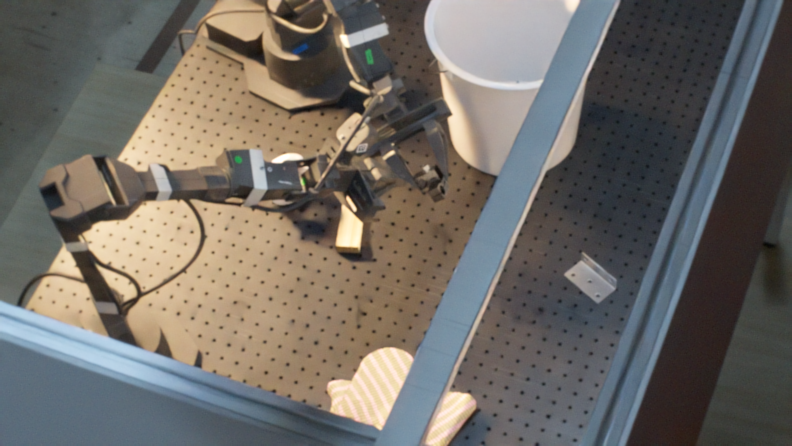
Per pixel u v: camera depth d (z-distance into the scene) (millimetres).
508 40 2729
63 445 1571
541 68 2761
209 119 2791
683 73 2795
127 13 4073
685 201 1474
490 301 2536
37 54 4007
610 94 2775
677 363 1597
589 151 2710
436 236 2620
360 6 2510
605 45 2843
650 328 1394
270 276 2587
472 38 2700
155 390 1384
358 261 2595
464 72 2473
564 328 2499
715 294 1840
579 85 1543
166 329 2526
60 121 3870
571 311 2516
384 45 2871
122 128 3841
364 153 2332
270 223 2650
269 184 2286
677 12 2882
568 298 2531
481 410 2421
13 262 3623
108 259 2625
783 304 3443
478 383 2449
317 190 2313
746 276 2373
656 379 1424
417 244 2612
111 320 2337
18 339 1422
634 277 2548
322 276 2582
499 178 1480
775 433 3259
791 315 3425
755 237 2312
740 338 3399
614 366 1373
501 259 1426
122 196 2153
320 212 2658
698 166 1498
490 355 2477
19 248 3645
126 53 3990
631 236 2595
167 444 1464
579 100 2595
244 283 2582
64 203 2128
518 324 2508
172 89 2837
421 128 2525
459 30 2664
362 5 2510
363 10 2508
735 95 1544
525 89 2449
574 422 2399
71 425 1521
